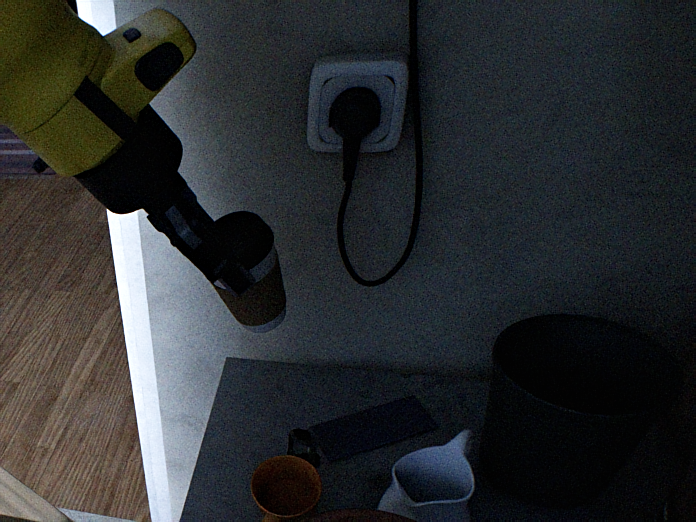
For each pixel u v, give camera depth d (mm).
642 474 617
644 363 568
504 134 621
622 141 596
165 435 1028
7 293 2570
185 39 456
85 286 2527
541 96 592
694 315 673
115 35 492
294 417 729
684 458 647
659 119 577
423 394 726
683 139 581
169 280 840
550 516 600
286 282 791
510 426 577
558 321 602
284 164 701
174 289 847
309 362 856
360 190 695
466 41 583
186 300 852
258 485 637
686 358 704
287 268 779
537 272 693
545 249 676
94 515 1755
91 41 455
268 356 870
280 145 690
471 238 692
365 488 650
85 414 2033
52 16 432
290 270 779
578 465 558
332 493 651
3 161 3442
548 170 629
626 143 596
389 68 594
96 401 2067
